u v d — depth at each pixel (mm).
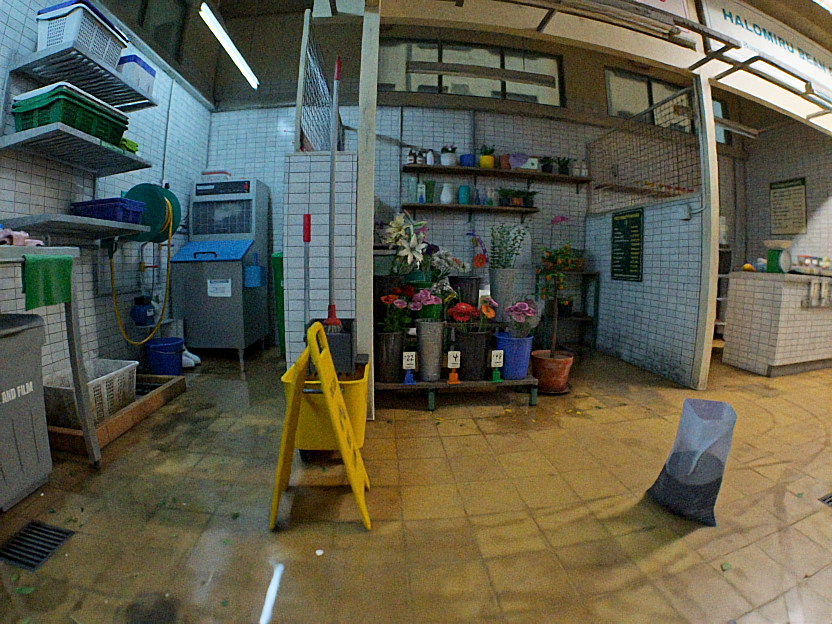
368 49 1656
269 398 2108
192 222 2940
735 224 3913
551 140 3575
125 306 2140
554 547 928
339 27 3236
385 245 2457
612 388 2318
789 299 2215
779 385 2094
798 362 2317
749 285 2524
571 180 3525
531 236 3665
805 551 678
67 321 1060
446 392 2306
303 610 702
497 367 2038
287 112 3297
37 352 955
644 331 2772
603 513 1061
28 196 1255
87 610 545
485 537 993
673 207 2382
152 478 1151
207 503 1067
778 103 2015
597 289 3450
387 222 3517
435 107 3424
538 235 3671
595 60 3517
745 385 2177
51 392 1224
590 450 1502
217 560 821
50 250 933
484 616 704
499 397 2217
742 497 1005
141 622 566
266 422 1769
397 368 2017
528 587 786
